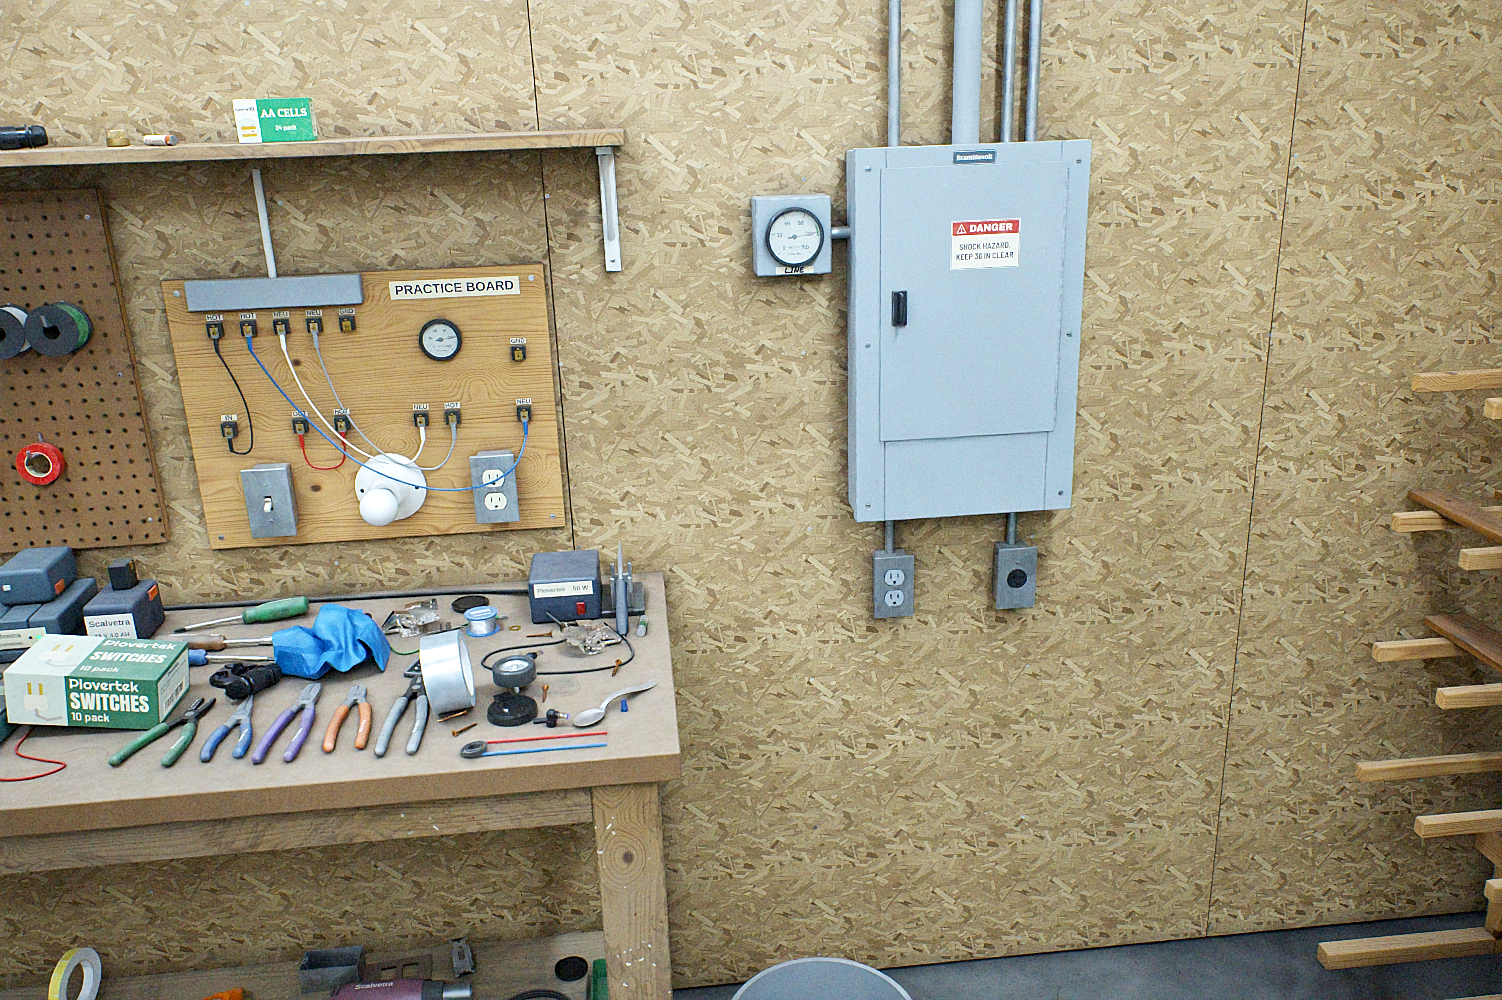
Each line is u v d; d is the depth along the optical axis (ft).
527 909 7.544
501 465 6.378
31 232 5.923
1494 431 7.192
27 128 5.613
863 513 6.595
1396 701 7.729
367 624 5.892
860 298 6.216
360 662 5.854
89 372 6.161
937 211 6.101
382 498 6.117
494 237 6.237
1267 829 7.942
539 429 6.515
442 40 5.916
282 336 6.168
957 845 7.729
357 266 6.212
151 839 5.057
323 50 5.875
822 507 6.899
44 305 6.052
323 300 6.114
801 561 6.992
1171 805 7.803
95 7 5.716
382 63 5.921
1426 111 6.539
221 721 5.379
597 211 6.249
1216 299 6.751
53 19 5.714
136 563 6.585
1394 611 7.515
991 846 7.759
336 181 6.071
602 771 4.986
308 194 6.077
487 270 6.222
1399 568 7.421
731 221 6.337
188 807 4.841
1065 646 7.351
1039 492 6.665
